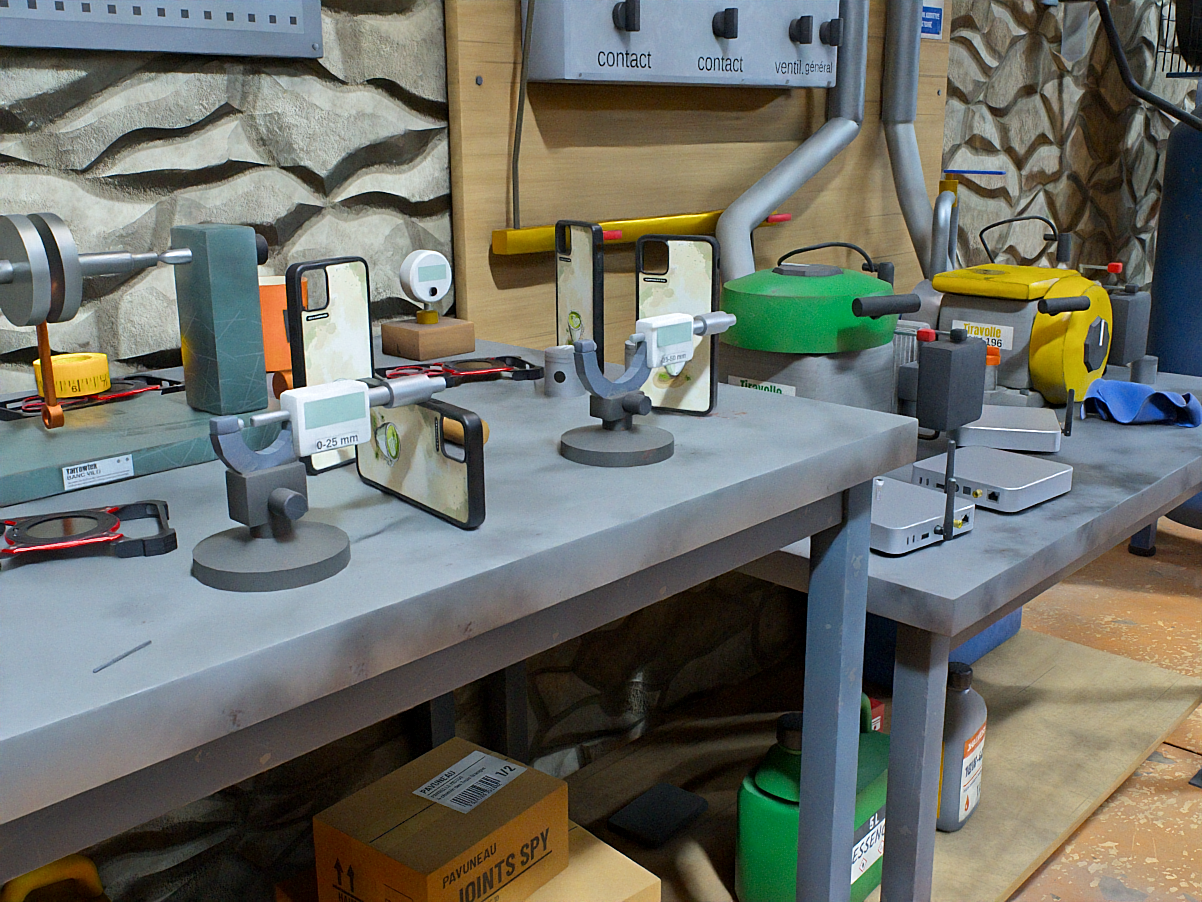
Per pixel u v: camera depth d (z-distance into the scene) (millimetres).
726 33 1651
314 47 1319
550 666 1813
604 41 1509
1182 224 2878
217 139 1280
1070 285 1806
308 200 1372
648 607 1962
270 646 604
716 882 1588
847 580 1071
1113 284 3160
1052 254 2853
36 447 886
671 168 1763
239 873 1466
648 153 1722
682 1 1600
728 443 974
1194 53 2792
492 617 713
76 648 600
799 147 1912
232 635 614
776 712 2042
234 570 669
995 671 2191
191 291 965
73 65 1160
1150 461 1570
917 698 1196
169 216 1256
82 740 539
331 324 883
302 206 1368
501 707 1674
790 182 1847
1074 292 1793
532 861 1202
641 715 1999
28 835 565
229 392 972
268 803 1479
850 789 1145
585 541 762
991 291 1814
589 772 1857
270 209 1339
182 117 1247
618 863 1262
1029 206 2719
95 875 1159
